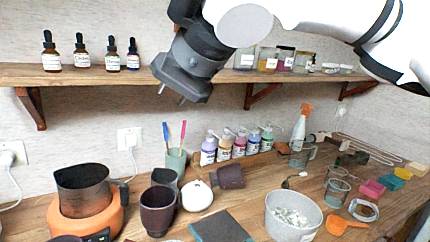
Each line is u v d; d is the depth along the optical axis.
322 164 1.091
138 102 0.766
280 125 1.209
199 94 0.406
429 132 1.190
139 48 0.703
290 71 0.995
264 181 0.908
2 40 0.538
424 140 1.211
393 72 0.319
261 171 0.976
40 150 0.667
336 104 1.419
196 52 0.308
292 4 0.296
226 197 0.794
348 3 0.273
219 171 0.805
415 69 0.289
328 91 1.320
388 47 0.311
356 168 1.088
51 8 0.562
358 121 1.485
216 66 0.334
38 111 0.560
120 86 0.716
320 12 0.272
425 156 1.215
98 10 0.613
